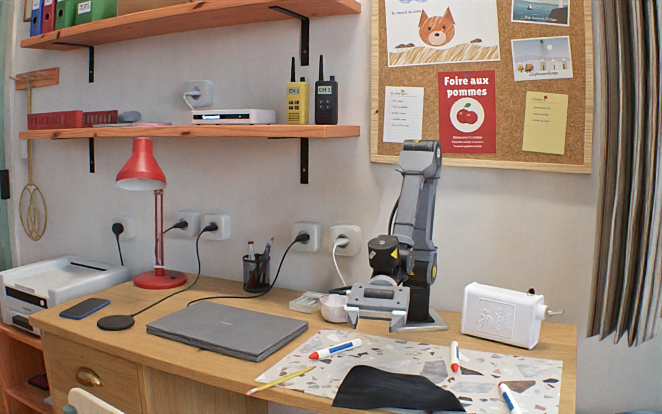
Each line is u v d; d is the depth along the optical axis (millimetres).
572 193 1291
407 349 1169
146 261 1905
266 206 1663
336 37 1498
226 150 1698
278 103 1601
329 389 985
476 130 1361
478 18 1318
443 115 1391
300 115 1448
